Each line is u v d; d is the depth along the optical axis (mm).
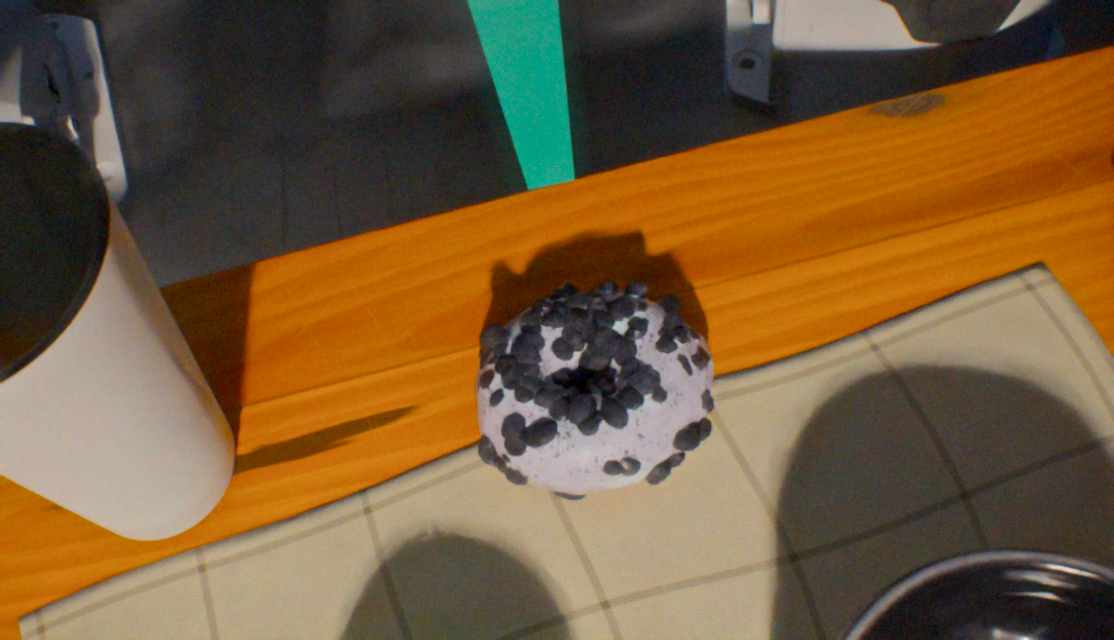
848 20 537
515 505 405
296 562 404
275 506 416
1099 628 321
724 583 385
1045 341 412
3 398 284
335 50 674
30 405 293
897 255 436
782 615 378
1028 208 439
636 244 450
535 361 396
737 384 417
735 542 391
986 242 434
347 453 423
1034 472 390
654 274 443
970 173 449
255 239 618
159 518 392
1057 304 418
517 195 467
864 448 401
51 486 343
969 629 345
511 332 406
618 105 633
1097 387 401
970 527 384
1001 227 436
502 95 334
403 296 451
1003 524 383
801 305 430
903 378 411
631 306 400
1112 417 395
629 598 386
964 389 407
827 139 464
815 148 462
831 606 377
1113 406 397
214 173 642
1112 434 392
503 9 320
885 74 548
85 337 293
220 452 404
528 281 448
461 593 392
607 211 459
